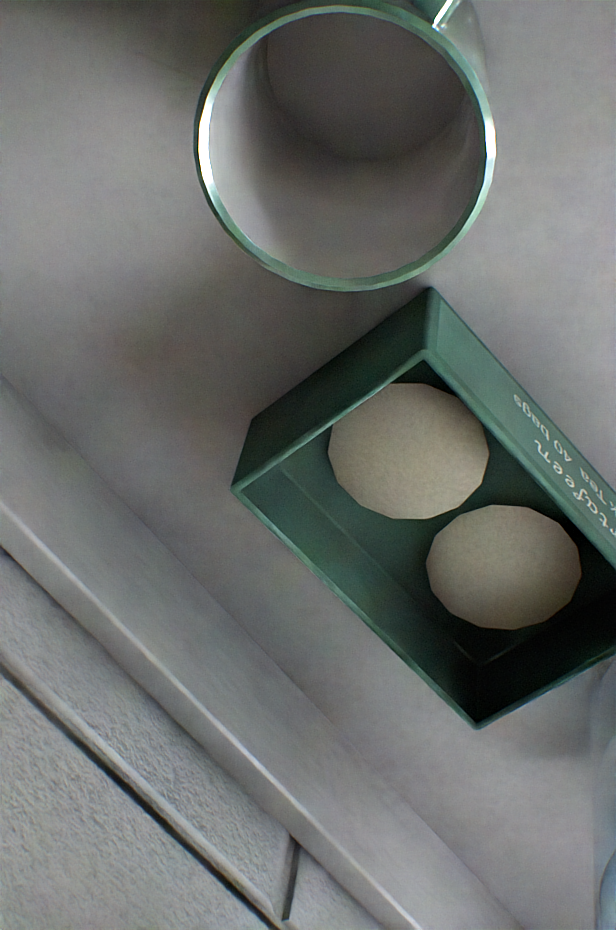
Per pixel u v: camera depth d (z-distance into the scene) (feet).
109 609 1.685
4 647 1.577
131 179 1.589
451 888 2.037
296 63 1.474
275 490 1.671
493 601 1.742
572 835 2.051
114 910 1.513
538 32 1.444
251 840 1.783
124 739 1.673
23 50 1.524
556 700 1.918
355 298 1.632
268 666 1.923
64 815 1.523
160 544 1.850
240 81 1.347
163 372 1.719
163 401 1.741
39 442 1.737
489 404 1.531
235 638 1.888
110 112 1.549
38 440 1.738
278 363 1.692
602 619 1.713
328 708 1.979
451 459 1.641
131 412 1.756
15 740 1.518
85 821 1.545
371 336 1.629
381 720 1.978
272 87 1.491
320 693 1.966
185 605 1.827
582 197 1.532
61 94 1.545
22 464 1.685
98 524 1.755
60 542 1.670
